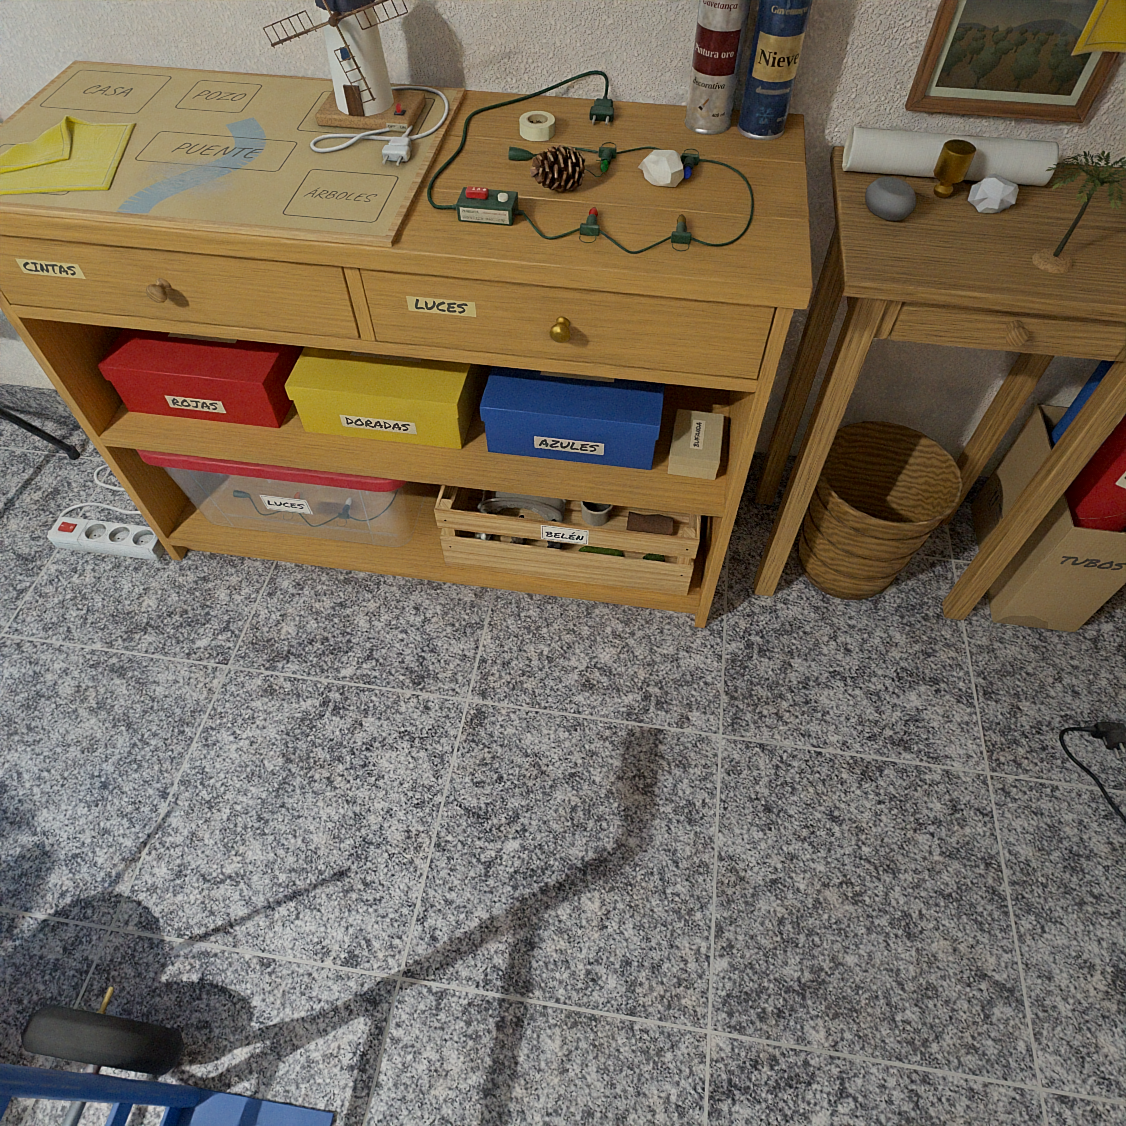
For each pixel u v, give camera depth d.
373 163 1.045
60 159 1.043
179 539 1.577
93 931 1.226
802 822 1.325
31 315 1.140
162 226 0.972
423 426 1.300
